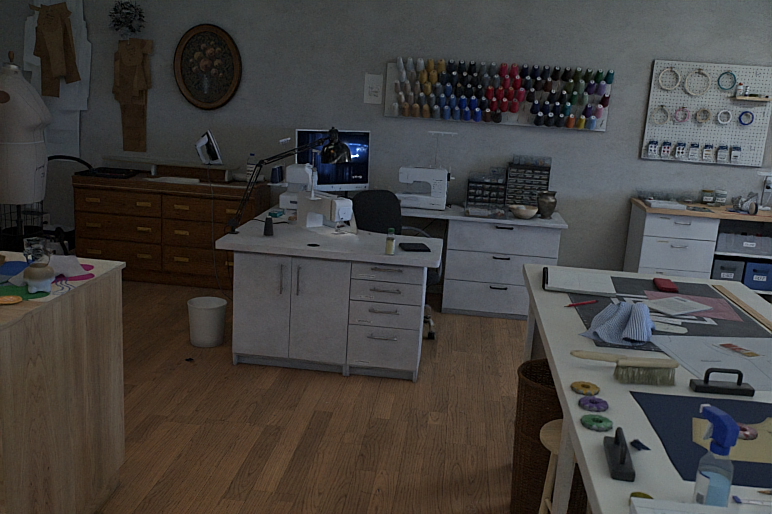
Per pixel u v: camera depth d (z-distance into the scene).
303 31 5.761
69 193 6.250
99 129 6.101
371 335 4.148
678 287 2.952
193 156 6.071
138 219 5.716
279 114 5.923
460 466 3.325
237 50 5.809
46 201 6.287
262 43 5.813
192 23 5.834
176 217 5.681
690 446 1.591
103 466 2.835
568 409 1.751
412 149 5.876
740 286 3.051
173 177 5.741
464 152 5.840
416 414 3.823
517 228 5.368
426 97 5.763
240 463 3.225
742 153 5.603
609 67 5.591
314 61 5.803
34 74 5.994
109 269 2.746
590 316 2.481
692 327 2.434
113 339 2.826
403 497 3.044
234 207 5.616
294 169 5.175
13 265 2.714
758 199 5.390
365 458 3.340
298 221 4.663
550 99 5.599
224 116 5.971
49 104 6.056
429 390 4.136
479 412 3.896
